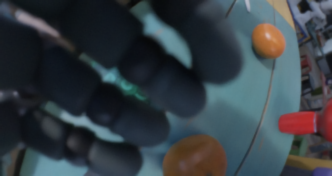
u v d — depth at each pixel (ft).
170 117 0.394
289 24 0.768
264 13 0.667
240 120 0.420
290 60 0.580
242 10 0.606
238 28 0.544
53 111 0.341
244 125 0.417
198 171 0.213
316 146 2.584
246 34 0.543
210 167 0.217
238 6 0.611
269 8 0.728
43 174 0.263
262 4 0.714
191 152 0.250
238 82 0.458
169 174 0.244
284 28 0.689
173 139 0.378
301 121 0.297
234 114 0.423
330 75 5.355
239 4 0.622
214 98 0.428
